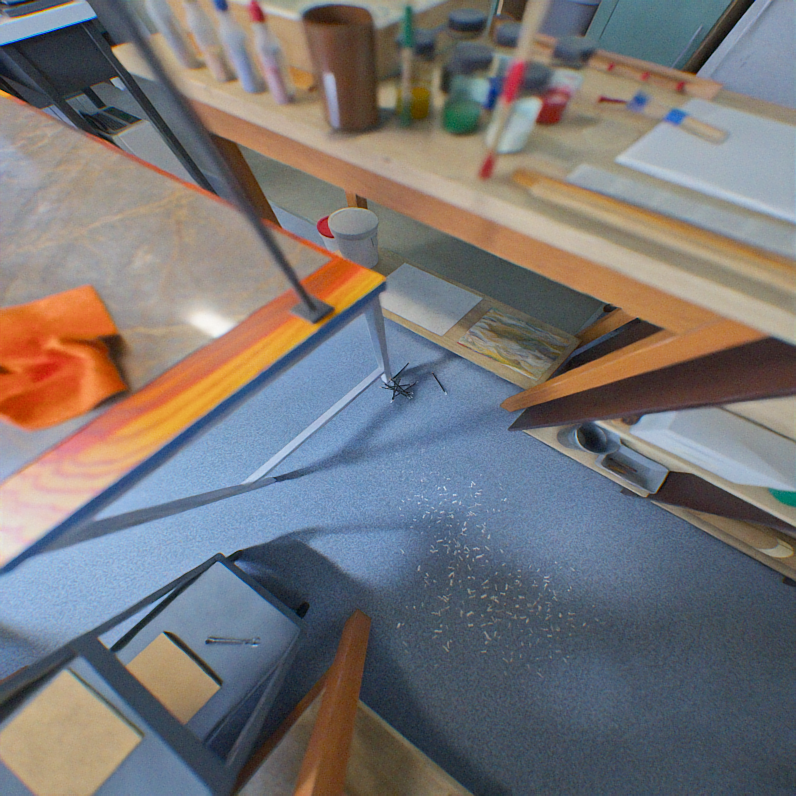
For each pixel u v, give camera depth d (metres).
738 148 0.375
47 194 0.517
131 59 0.470
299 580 0.900
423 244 1.451
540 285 1.357
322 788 0.421
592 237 0.319
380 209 1.546
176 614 0.758
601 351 0.945
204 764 0.403
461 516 0.974
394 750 0.607
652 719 0.784
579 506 0.989
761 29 0.778
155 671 0.705
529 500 0.995
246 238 0.479
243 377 0.385
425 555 0.929
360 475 1.022
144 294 0.433
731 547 0.945
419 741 0.764
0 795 0.400
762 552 0.847
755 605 0.885
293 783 0.587
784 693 0.807
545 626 0.861
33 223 0.489
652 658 0.834
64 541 0.365
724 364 0.413
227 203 0.515
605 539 0.951
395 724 0.776
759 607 0.883
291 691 0.800
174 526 0.955
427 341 1.235
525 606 0.879
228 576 0.791
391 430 1.085
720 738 0.771
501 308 1.066
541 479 1.022
